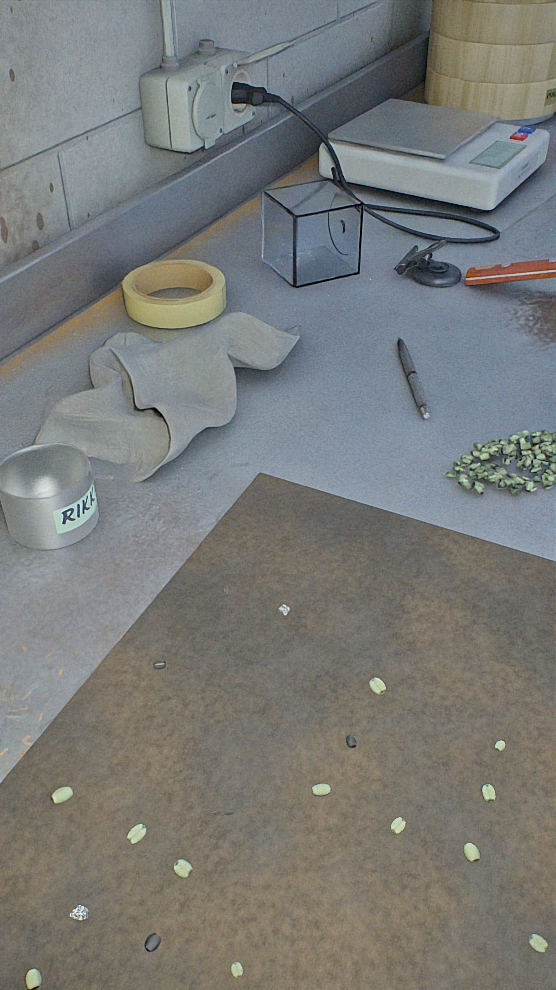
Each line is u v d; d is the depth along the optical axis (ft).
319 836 1.414
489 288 2.949
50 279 2.669
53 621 1.789
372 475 2.161
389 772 1.504
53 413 2.202
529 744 1.548
